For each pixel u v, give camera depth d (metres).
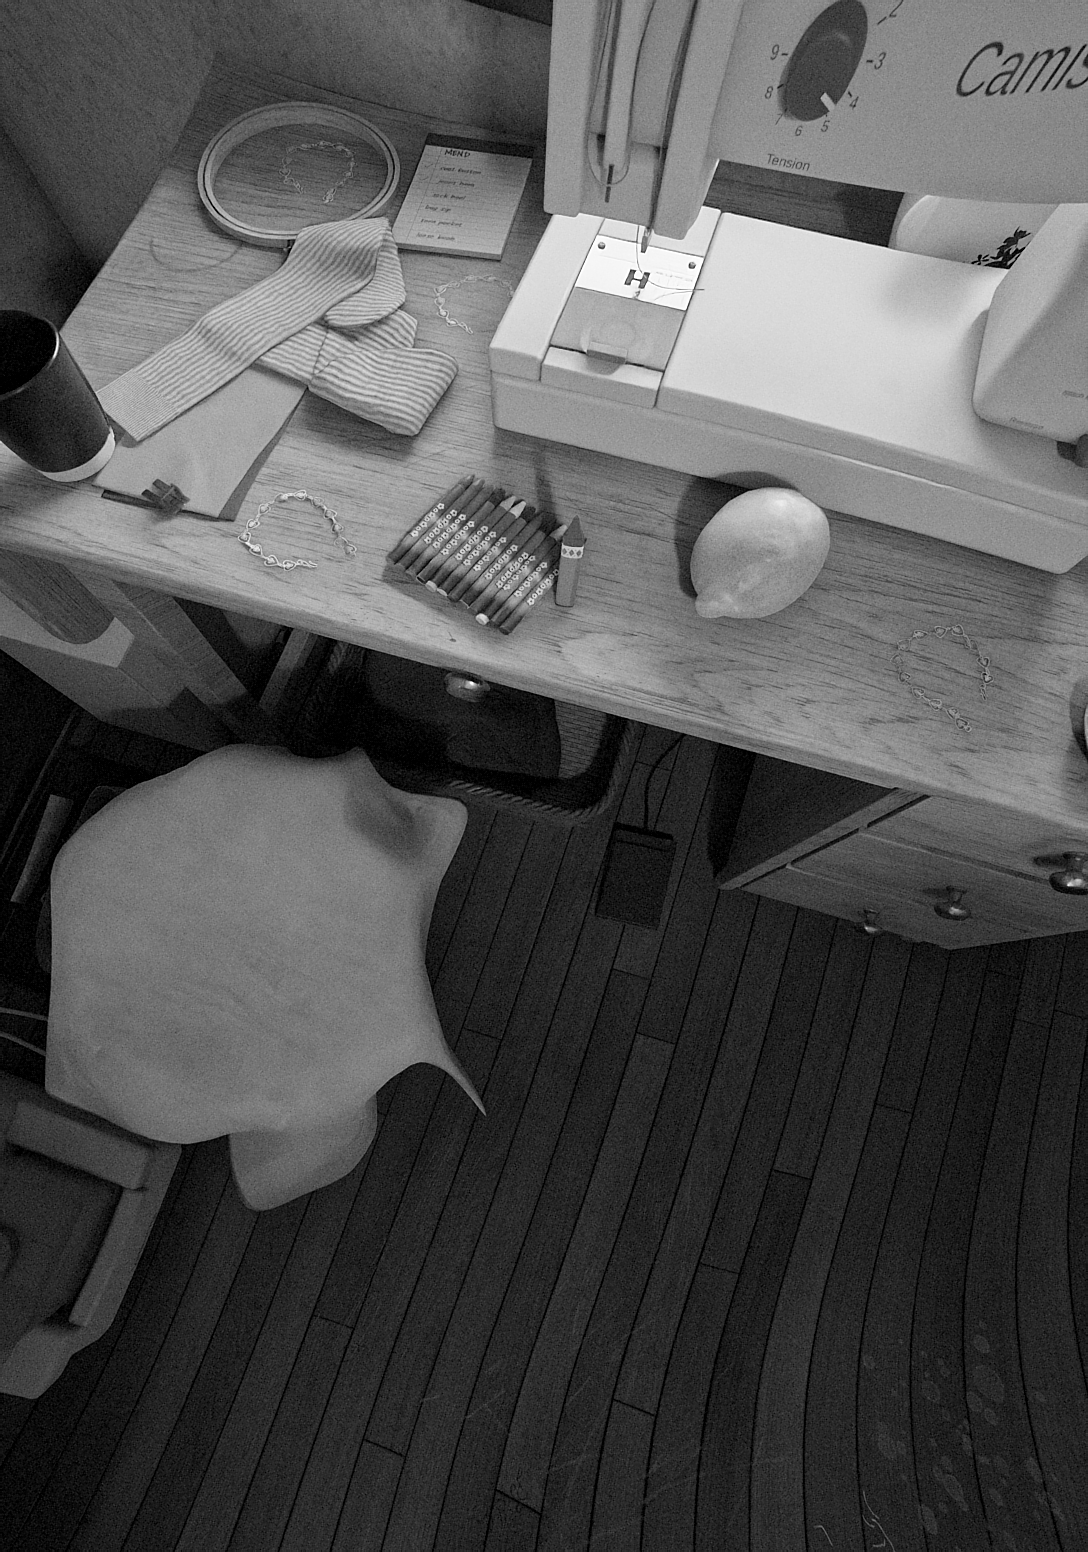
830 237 0.544
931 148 0.368
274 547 0.570
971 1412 1.050
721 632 0.548
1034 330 0.429
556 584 0.560
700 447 0.545
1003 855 0.684
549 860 1.264
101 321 0.634
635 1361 1.060
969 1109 1.151
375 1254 1.104
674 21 0.354
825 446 0.509
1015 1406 1.054
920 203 0.534
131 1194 0.992
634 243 0.542
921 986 1.204
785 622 0.550
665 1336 1.069
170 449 0.593
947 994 1.200
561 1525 1.017
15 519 0.580
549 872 1.259
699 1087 1.167
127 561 0.567
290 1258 1.102
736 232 0.545
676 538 0.570
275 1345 1.069
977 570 0.561
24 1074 1.175
